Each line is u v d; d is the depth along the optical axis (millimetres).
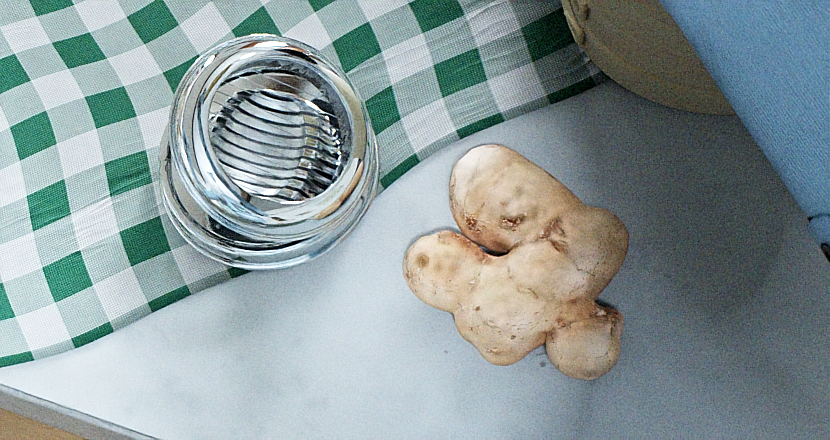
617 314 707
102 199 836
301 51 769
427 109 803
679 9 251
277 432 756
